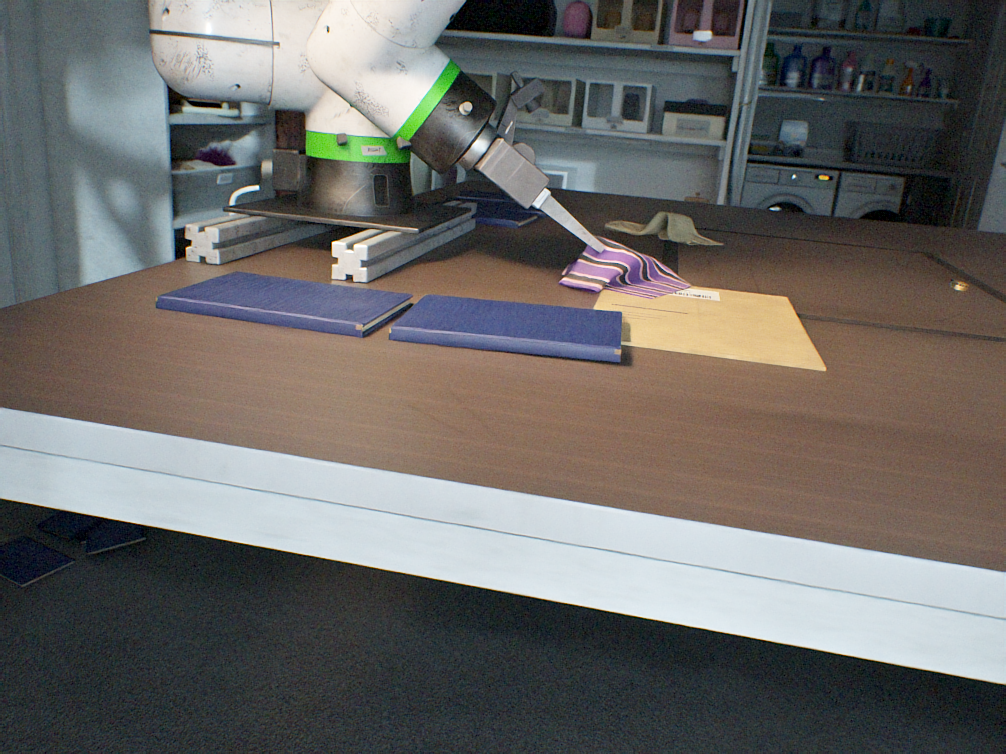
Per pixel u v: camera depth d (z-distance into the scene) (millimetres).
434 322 712
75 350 601
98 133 2368
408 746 1483
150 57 2271
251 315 706
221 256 917
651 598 452
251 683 1606
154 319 693
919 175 5285
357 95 848
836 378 689
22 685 1551
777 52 5978
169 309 723
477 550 465
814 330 847
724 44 2687
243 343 650
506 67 3241
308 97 1004
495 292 897
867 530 429
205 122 2508
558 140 3261
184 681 1596
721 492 459
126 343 626
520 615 1891
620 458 493
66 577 1890
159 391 537
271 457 463
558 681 1684
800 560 418
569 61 3169
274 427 496
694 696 1673
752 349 742
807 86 5853
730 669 1765
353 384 579
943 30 5561
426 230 1007
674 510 433
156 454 478
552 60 3180
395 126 863
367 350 658
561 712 1598
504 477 455
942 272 1287
